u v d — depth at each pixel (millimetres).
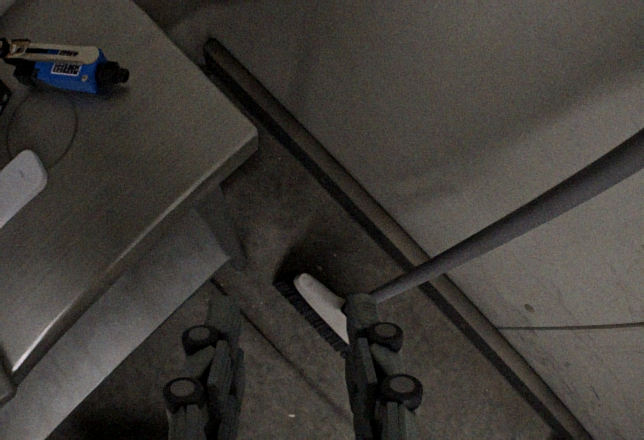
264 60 952
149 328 889
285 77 934
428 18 497
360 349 192
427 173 768
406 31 544
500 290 862
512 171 580
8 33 349
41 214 326
